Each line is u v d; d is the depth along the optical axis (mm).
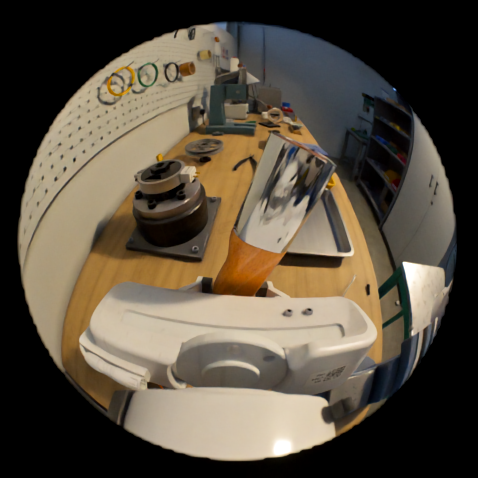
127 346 72
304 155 82
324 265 385
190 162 691
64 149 205
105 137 348
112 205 493
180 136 882
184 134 924
